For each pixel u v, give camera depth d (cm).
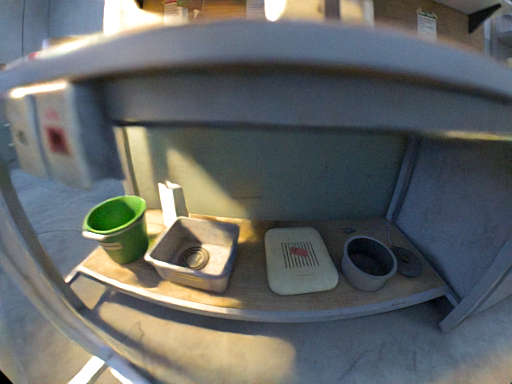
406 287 41.8
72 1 188.2
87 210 93.3
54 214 80.5
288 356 35.4
